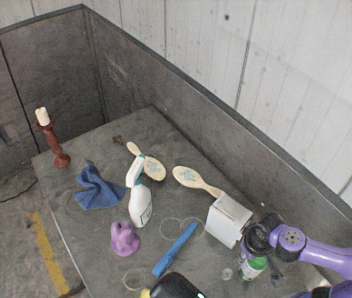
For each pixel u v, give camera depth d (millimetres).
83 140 1174
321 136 606
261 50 647
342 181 601
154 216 931
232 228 767
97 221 909
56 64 1816
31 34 1559
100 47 1688
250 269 695
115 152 1130
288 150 722
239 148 916
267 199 901
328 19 459
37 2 1448
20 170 2166
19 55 1595
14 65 1614
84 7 1623
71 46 1800
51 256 1675
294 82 607
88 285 756
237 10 647
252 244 512
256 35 637
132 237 793
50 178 1026
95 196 967
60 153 1039
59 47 1747
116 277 779
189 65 947
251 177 928
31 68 1710
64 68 1878
